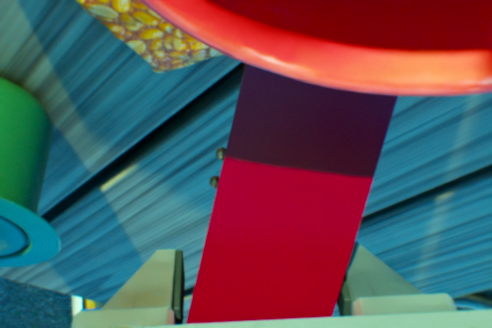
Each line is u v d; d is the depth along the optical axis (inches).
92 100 13.76
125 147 15.27
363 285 8.02
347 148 7.31
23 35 12.16
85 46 12.28
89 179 17.96
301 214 7.55
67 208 18.66
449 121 13.34
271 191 7.48
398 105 13.03
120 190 17.12
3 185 12.43
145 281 8.24
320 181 7.43
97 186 17.36
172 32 10.79
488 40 5.72
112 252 20.78
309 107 7.19
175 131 14.69
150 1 5.12
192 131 14.45
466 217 16.79
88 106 13.96
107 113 14.12
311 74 5.74
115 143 15.15
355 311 7.55
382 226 17.63
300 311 7.90
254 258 7.72
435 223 17.22
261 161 7.38
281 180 7.44
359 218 7.54
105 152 15.53
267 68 5.68
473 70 5.70
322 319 6.87
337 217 7.55
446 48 5.80
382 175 15.37
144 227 18.97
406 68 5.81
